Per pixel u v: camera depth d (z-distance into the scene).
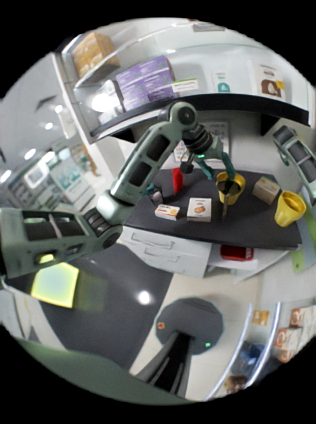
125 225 0.472
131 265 1.248
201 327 0.496
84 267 1.344
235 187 0.257
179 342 0.351
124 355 0.487
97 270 1.278
